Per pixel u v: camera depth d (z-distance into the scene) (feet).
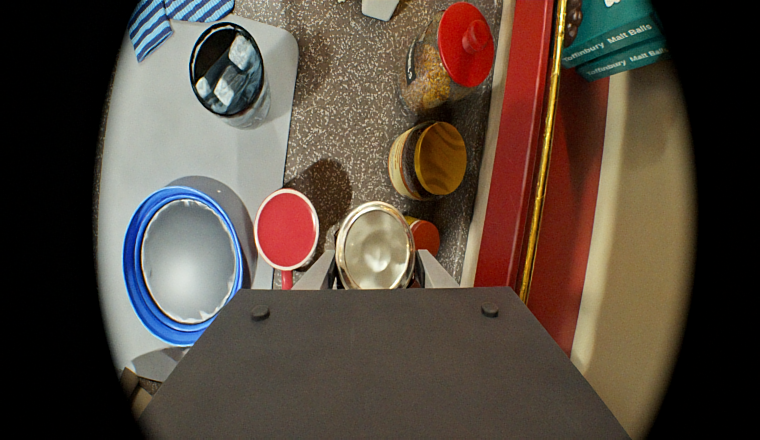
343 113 1.473
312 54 1.401
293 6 1.352
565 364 0.235
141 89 1.124
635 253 0.628
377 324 0.290
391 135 1.569
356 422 0.188
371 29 1.495
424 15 1.593
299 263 1.133
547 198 0.680
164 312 1.212
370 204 0.614
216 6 1.206
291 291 0.344
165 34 1.129
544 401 0.201
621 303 0.643
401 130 1.588
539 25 0.572
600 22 0.520
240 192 1.316
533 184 0.662
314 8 1.387
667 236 0.553
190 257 1.235
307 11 1.377
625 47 0.548
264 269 1.374
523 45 0.617
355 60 1.477
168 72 1.165
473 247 1.361
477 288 0.362
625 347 0.612
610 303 0.672
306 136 1.417
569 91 0.690
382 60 1.526
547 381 0.219
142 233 1.148
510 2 1.348
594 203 0.748
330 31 1.423
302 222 1.133
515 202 0.576
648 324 0.567
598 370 0.669
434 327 0.287
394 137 1.576
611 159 0.727
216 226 1.277
